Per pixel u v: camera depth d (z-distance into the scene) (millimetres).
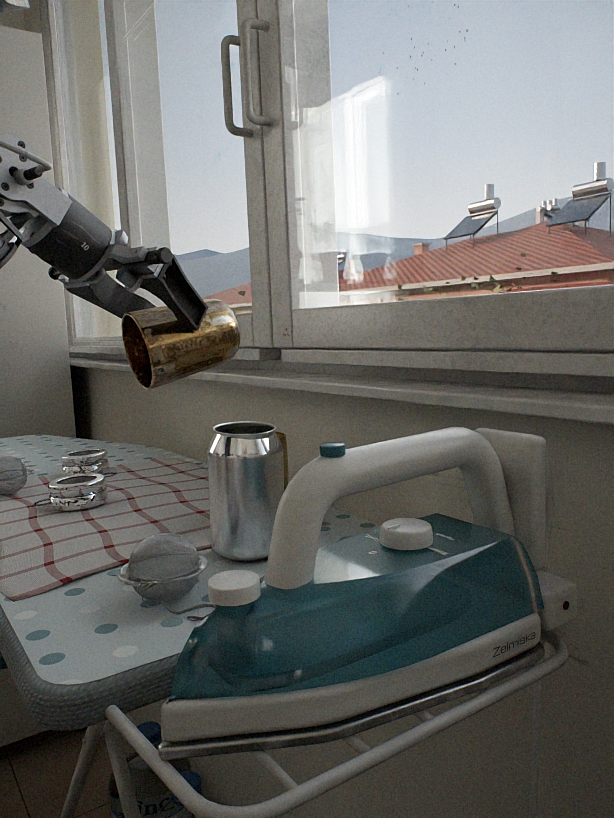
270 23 856
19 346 1603
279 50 848
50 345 1643
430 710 737
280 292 903
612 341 511
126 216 1369
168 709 332
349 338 786
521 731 630
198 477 897
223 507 557
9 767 1666
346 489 374
